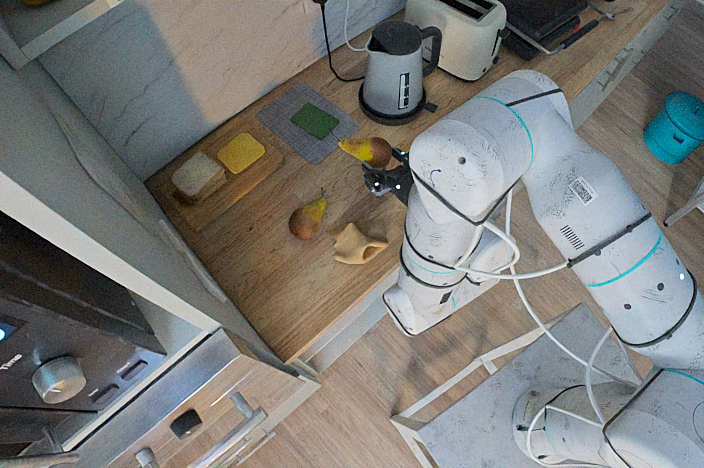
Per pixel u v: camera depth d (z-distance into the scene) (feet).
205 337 1.642
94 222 0.925
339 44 3.830
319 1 3.096
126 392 1.448
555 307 5.692
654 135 6.599
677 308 1.165
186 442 1.987
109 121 2.629
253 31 3.004
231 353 1.588
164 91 2.808
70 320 0.924
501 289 5.837
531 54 3.611
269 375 2.200
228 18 2.755
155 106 2.841
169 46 2.575
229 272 2.929
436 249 1.688
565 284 5.832
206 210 3.078
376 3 3.751
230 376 1.698
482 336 5.562
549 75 3.686
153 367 1.438
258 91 3.525
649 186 6.509
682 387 1.185
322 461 4.925
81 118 2.193
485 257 2.084
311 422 5.140
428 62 3.714
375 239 2.858
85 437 1.457
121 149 2.871
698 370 1.196
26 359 0.877
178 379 1.543
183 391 1.523
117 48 2.305
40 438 1.164
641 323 1.226
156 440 1.602
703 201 5.276
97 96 2.428
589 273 1.297
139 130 2.880
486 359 4.841
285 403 3.980
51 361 0.949
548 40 3.678
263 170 3.215
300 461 4.927
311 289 2.866
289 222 2.913
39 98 1.297
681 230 6.137
